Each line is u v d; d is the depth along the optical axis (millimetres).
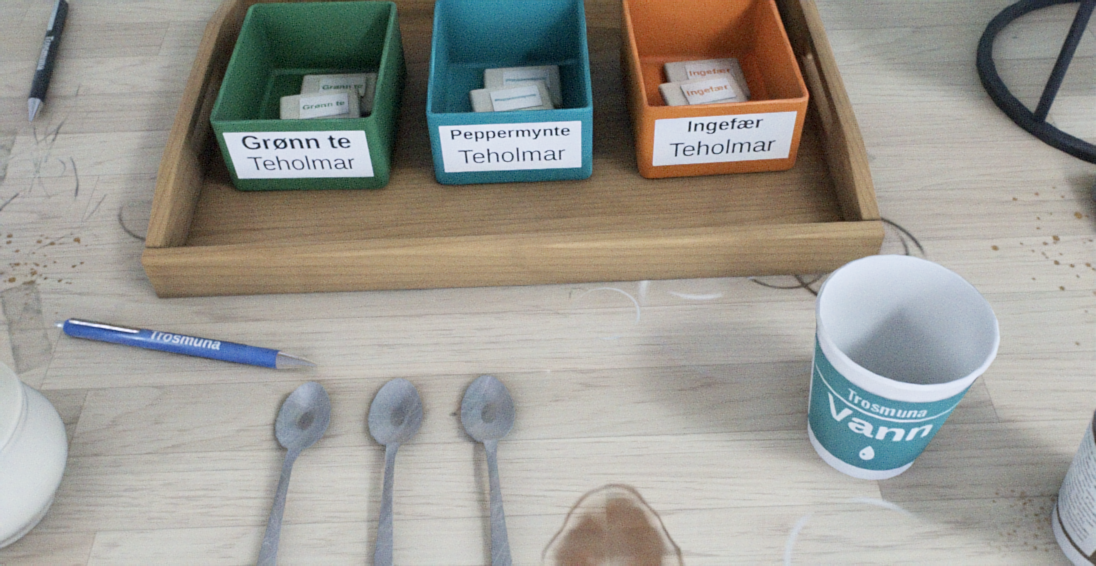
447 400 522
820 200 599
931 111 663
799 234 549
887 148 641
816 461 493
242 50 628
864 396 430
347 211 603
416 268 558
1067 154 633
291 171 602
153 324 561
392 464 486
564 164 603
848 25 728
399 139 645
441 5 652
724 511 477
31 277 587
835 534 467
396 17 648
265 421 517
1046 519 469
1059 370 525
